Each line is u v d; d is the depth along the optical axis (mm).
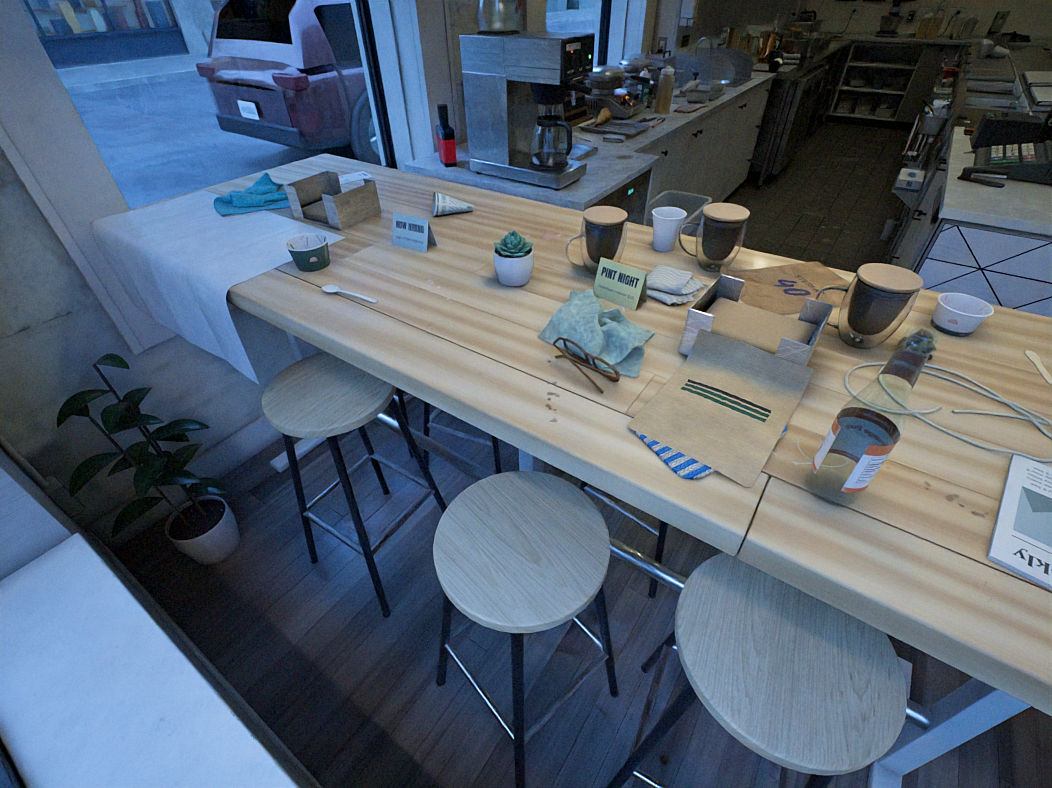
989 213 1658
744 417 704
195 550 1629
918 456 651
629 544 1754
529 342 866
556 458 690
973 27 5508
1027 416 698
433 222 1293
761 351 751
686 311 937
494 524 945
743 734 682
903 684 725
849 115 6284
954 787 1222
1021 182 1888
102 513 1713
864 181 4677
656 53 3656
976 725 981
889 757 1188
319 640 1516
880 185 4585
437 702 1382
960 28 5656
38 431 1479
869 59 6053
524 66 1692
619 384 774
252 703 1387
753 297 970
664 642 1231
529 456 1375
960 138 2378
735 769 1256
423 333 893
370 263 1114
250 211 1363
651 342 860
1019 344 839
